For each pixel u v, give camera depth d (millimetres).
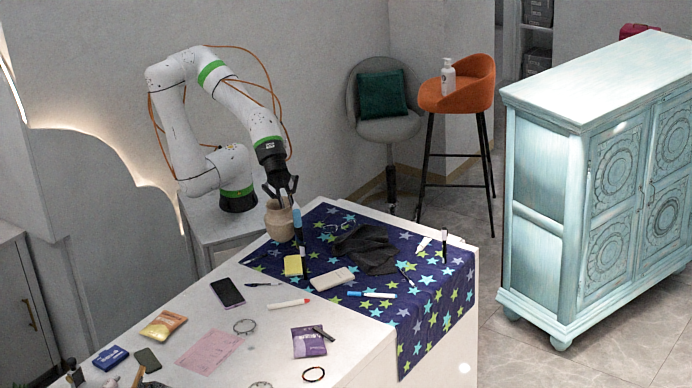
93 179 3432
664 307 4067
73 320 3668
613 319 4020
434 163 5171
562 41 6073
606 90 3441
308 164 4652
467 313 3084
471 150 5339
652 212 3848
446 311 2929
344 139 4862
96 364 2587
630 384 3640
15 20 3035
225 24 3890
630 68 3618
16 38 3057
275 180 2944
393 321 2695
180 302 2856
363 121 4717
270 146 2954
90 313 3593
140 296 3804
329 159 4794
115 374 2563
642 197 3728
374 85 4694
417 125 4667
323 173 4782
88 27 3298
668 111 3630
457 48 4887
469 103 4334
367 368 2600
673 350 3802
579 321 3766
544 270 3726
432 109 4391
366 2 4704
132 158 3648
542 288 3778
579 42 5995
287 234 3067
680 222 4053
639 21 5660
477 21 4997
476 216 4878
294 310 2783
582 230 3535
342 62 4667
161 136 3750
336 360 2562
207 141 3988
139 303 3810
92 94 3395
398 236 3114
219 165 3308
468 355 3188
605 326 3981
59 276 3565
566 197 3458
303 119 4520
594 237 3624
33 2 3075
